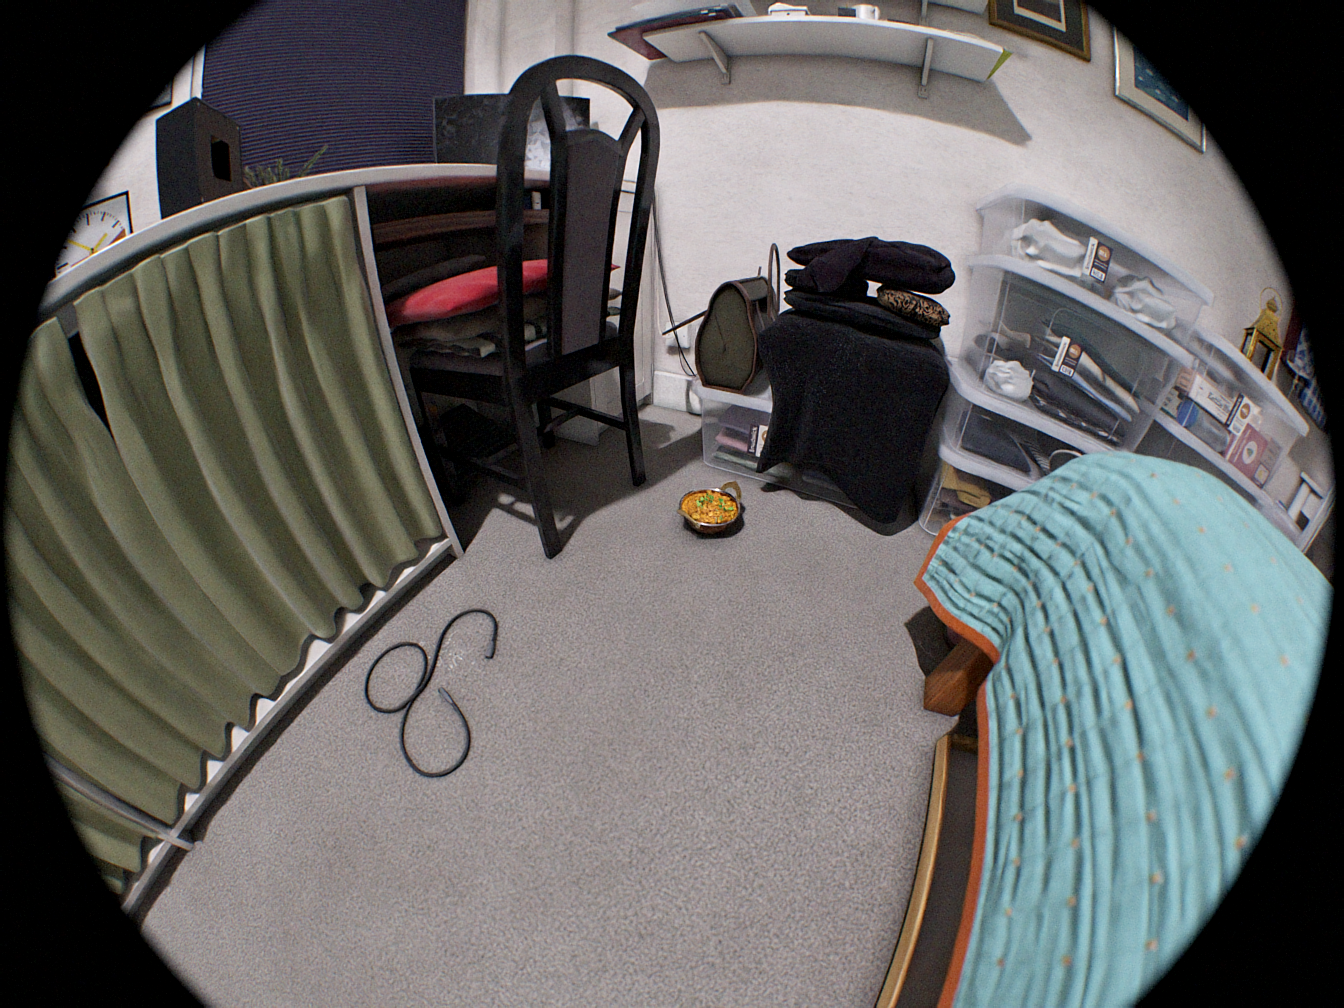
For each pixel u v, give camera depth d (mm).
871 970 263
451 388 719
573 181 464
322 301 401
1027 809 188
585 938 325
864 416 795
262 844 291
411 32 415
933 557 549
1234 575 80
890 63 476
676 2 520
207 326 244
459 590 781
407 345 710
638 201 611
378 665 618
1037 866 139
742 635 719
